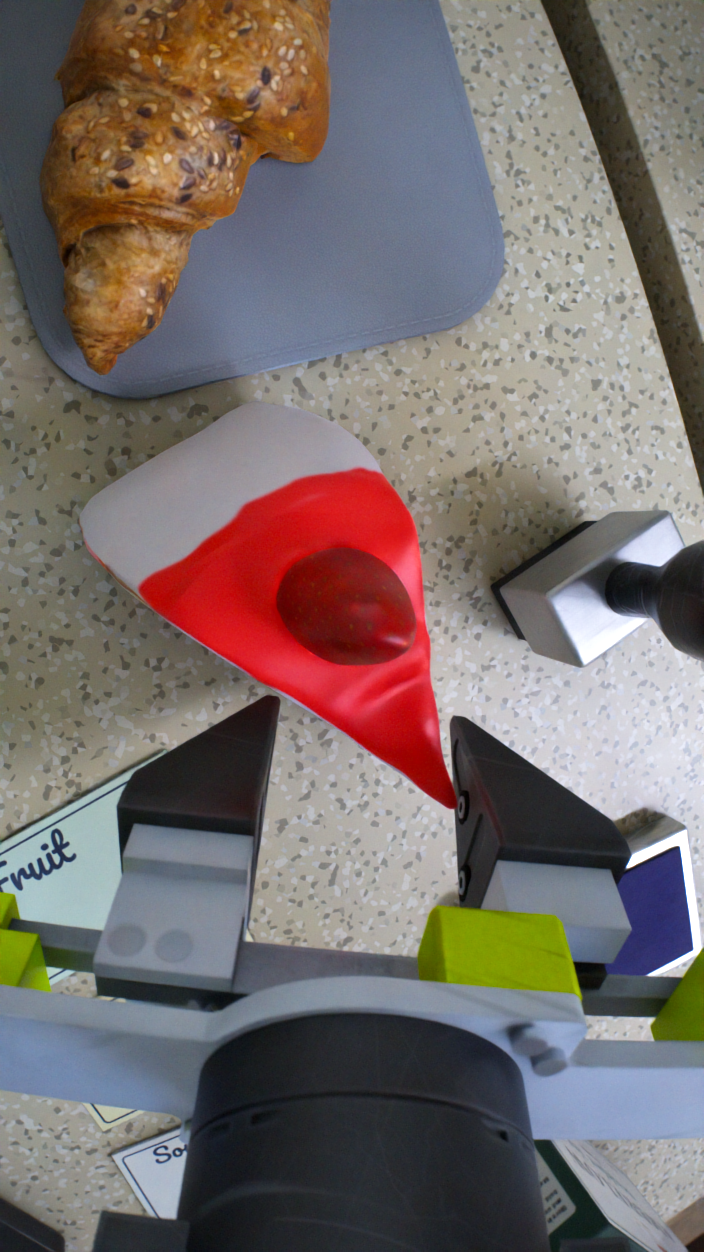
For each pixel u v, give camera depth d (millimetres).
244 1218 79
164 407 198
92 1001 108
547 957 110
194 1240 81
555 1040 103
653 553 200
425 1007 100
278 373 205
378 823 233
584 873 133
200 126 152
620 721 253
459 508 226
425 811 237
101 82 146
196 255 191
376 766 230
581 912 125
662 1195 299
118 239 160
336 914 233
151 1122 226
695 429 264
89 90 150
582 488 237
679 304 245
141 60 141
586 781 252
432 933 113
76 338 168
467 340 219
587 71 231
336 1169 81
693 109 230
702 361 247
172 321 192
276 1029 100
